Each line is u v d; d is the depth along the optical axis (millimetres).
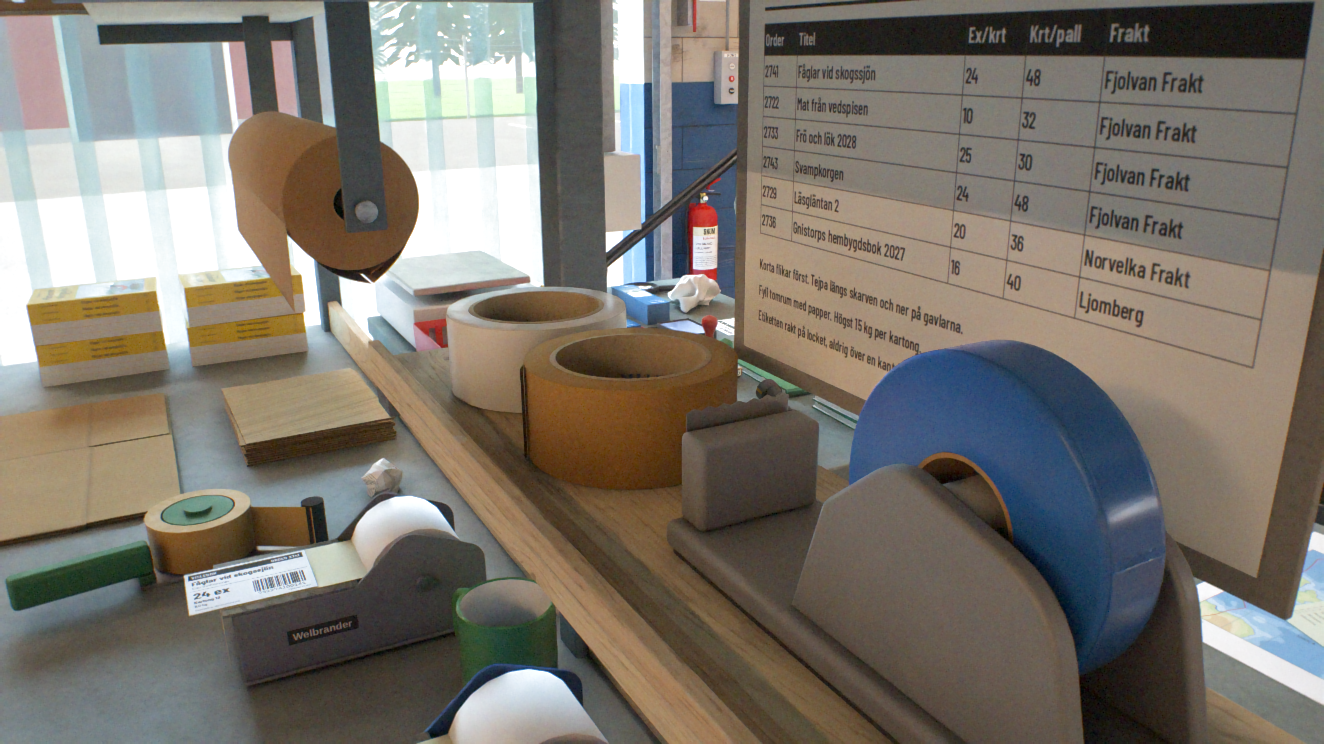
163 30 1647
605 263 774
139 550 971
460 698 663
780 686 313
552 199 751
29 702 801
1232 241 288
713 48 4514
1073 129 333
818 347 485
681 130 4552
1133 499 238
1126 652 270
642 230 1159
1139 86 308
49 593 925
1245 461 295
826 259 468
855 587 298
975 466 267
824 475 471
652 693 314
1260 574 296
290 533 1051
